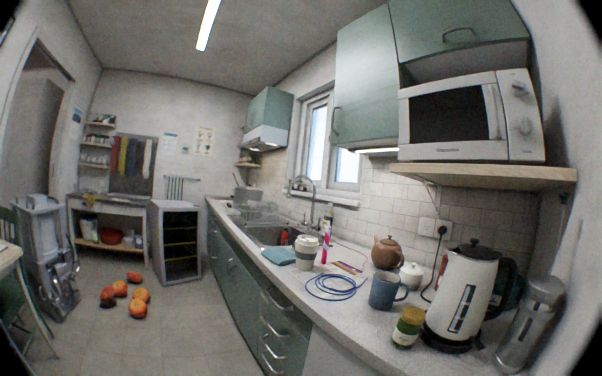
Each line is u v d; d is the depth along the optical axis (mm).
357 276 636
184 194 2269
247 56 1711
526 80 178
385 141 686
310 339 434
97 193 1401
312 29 1262
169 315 1086
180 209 1637
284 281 565
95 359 299
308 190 1663
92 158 1383
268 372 670
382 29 632
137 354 563
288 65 1865
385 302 410
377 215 970
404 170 483
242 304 995
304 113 1840
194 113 2269
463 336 201
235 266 1098
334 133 865
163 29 1094
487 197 507
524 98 195
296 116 1861
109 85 1476
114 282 1127
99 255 1396
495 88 263
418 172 446
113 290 924
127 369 406
